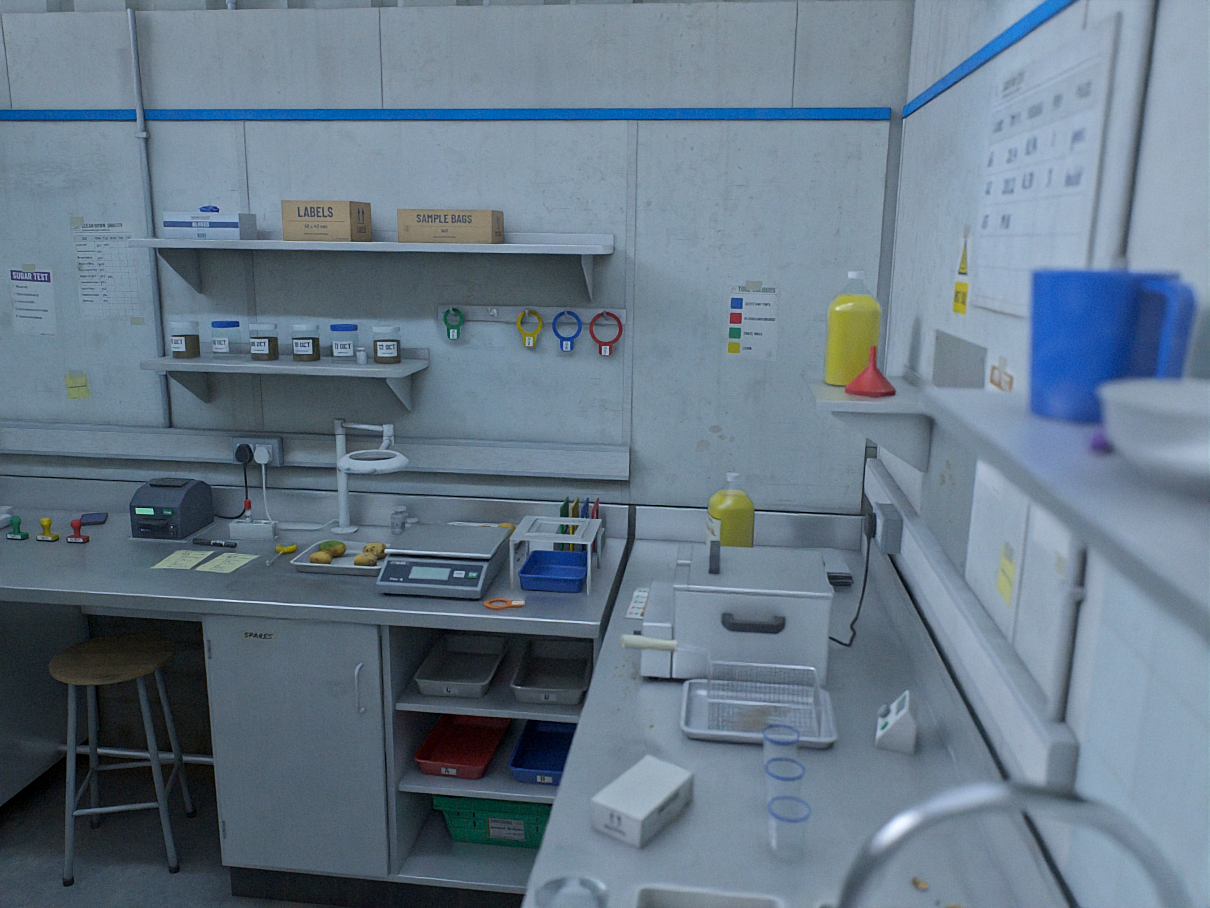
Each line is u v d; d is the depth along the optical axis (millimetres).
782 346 2757
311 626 2389
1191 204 961
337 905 2625
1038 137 1420
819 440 2802
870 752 1706
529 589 2461
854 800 1558
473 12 2670
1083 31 1255
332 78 2756
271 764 2489
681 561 2056
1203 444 577
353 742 2445
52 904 2617
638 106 2669
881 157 2615
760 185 2669
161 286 2950
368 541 2845
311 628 2390
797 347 2752
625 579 2557
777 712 1838
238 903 2631
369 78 2744
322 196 2828
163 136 2848
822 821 1501
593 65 2661
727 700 1727
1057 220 1324
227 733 2486
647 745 1719
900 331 2503
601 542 2761
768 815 1514
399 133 2761
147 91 2831
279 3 2788
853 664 2061
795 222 2679
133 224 2918
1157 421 598
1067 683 1229
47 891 2669
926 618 2090
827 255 2687
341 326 2739
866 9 2546
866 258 2676
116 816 3016
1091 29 1227
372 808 2480
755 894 1255
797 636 1901
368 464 2519
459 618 2307
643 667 1957
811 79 2599
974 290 1747
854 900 762
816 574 1983
